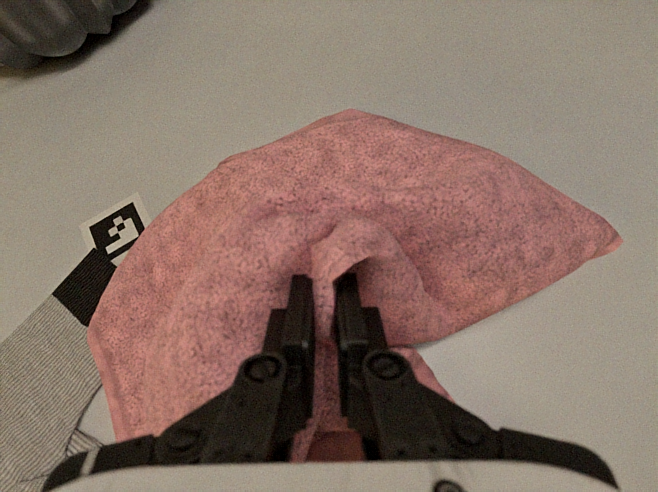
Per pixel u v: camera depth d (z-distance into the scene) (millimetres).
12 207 269
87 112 298
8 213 267
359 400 90
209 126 275
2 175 283
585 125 234
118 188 263
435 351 193
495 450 72
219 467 58
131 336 207
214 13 327
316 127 192
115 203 258
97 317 208
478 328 194
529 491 53
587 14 270
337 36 295
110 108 296
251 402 78
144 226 247
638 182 215
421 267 158
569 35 265
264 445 69
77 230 253
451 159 162
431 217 138
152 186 260
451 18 287
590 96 242
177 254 199
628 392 174
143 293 206
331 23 302
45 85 318
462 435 73
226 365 116
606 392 175
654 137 225
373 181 173
